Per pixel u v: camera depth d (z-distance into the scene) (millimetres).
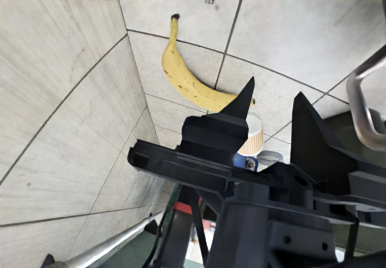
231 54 182
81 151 205
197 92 228
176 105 332
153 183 795
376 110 157
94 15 144
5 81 92
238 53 177
